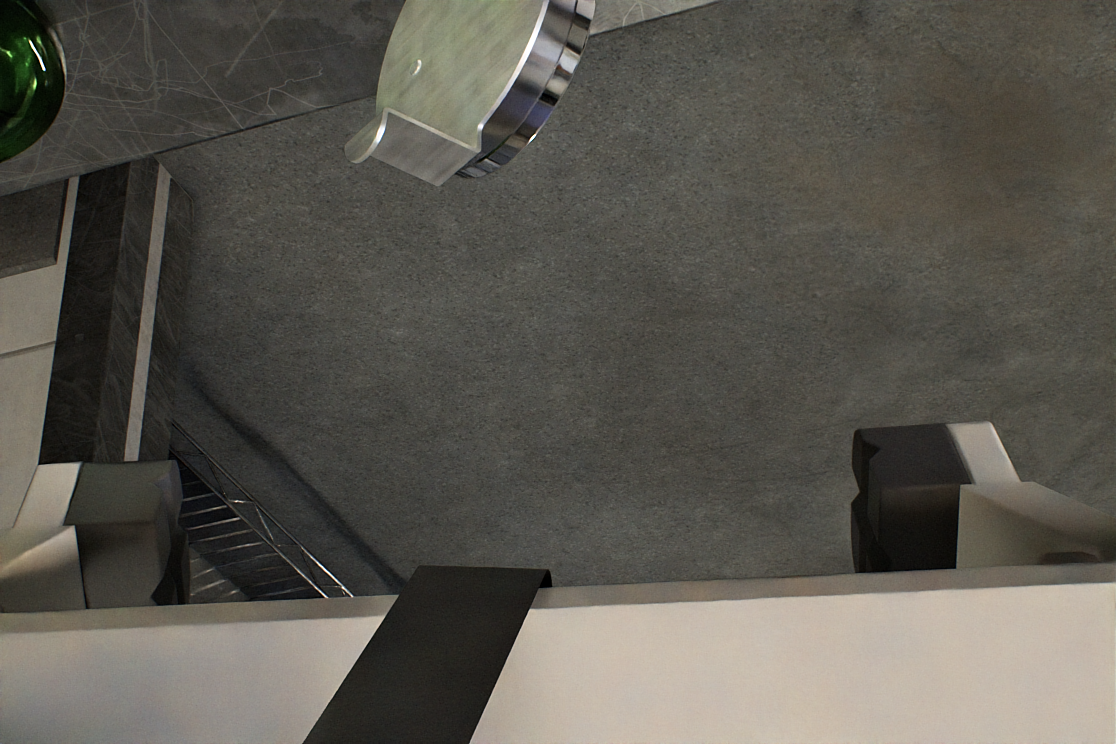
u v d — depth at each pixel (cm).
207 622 18.8
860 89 184.2
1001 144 190.4
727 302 209.8
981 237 201.5
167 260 188.8
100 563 22.6
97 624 18.9
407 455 232.7
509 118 38.7
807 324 212.9
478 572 19.4
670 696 17.6
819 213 198.3
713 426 228.3
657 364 218.6
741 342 215.4
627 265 204.7
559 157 191.4
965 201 197.0
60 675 18.1
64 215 186.4
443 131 39.3
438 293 208.2
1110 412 226.5
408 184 194.4
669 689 17.7
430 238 201.0
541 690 17.7
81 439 172.1
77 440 172.2
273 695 17.8
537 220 198.9
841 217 198.8
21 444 174.4
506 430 228.7
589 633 18.5
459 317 211.6
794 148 190.6
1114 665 17.8
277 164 192.0
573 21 38.5
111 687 18.0
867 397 223.9
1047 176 194.1
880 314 211.6
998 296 209.2
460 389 222.1
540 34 38.2
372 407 224.8
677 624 18.6
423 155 38.0
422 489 238.6
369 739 15.4
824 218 198.9
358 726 15.7
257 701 17.7
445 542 248.4
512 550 250.1
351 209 197.4
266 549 249.5
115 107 47.0
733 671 17.9
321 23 44.8
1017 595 18.8
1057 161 192.3
